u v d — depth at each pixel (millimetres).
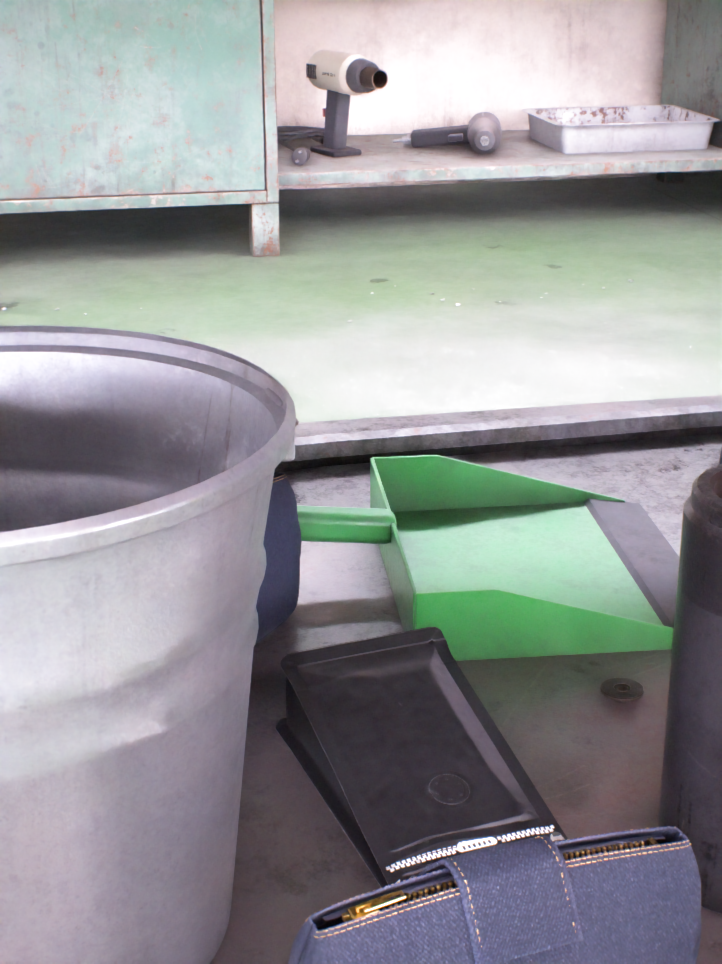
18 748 534
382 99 3354
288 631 969
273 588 920
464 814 741
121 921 593
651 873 567
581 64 3413
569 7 3361
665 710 872
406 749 772
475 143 3008
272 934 684
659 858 570
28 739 534
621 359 2120
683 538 666
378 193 3342
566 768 814
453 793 752
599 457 1271
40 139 2589
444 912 538
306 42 3277
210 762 606
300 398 1958
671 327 2279
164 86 2598
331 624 978
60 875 566
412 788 751
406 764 764
